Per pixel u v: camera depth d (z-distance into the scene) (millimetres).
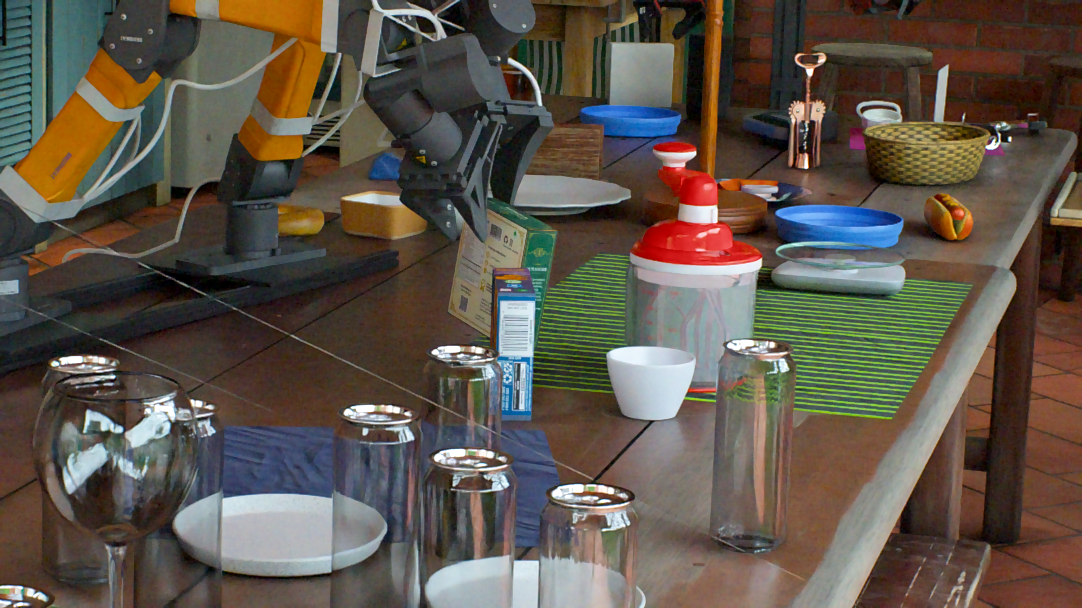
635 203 4120
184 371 2877
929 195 4295
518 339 2700
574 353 3024
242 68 8931
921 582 3388
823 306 3327
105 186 2915
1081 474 5701
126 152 8158
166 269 3290
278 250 3334
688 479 2522
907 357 3062
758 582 2218
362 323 3138
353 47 2706
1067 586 4925
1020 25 7583
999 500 5162
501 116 2866
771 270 3547
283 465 2516
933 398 2875
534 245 2828
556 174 4224
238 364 2923
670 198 3940
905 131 4569
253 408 2727
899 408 2825
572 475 2524
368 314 3190
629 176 4376
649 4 5306
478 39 2895
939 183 4392
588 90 6743
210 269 3253
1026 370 5105
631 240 3726
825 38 7729
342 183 4209
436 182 2774
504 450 2600
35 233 2905
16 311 2926
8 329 2901
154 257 3488
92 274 3366
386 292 3319
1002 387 5121
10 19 7356
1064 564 5058
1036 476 5670
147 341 3011
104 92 2827
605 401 2812
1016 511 5160
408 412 2032
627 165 4490
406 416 2028
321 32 2721
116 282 3223
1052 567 5037
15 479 2444
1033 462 5782
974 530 5259
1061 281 7503
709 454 2614
